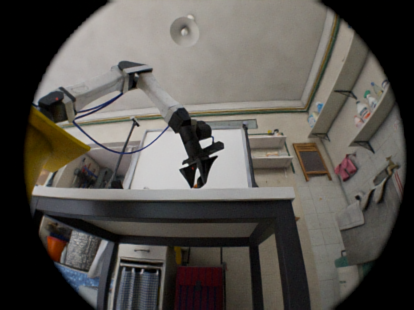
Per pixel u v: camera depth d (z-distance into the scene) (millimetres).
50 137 309
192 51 1956
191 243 859
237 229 713
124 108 2662
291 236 372
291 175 1852
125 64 538
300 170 1880
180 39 1430
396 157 1010
